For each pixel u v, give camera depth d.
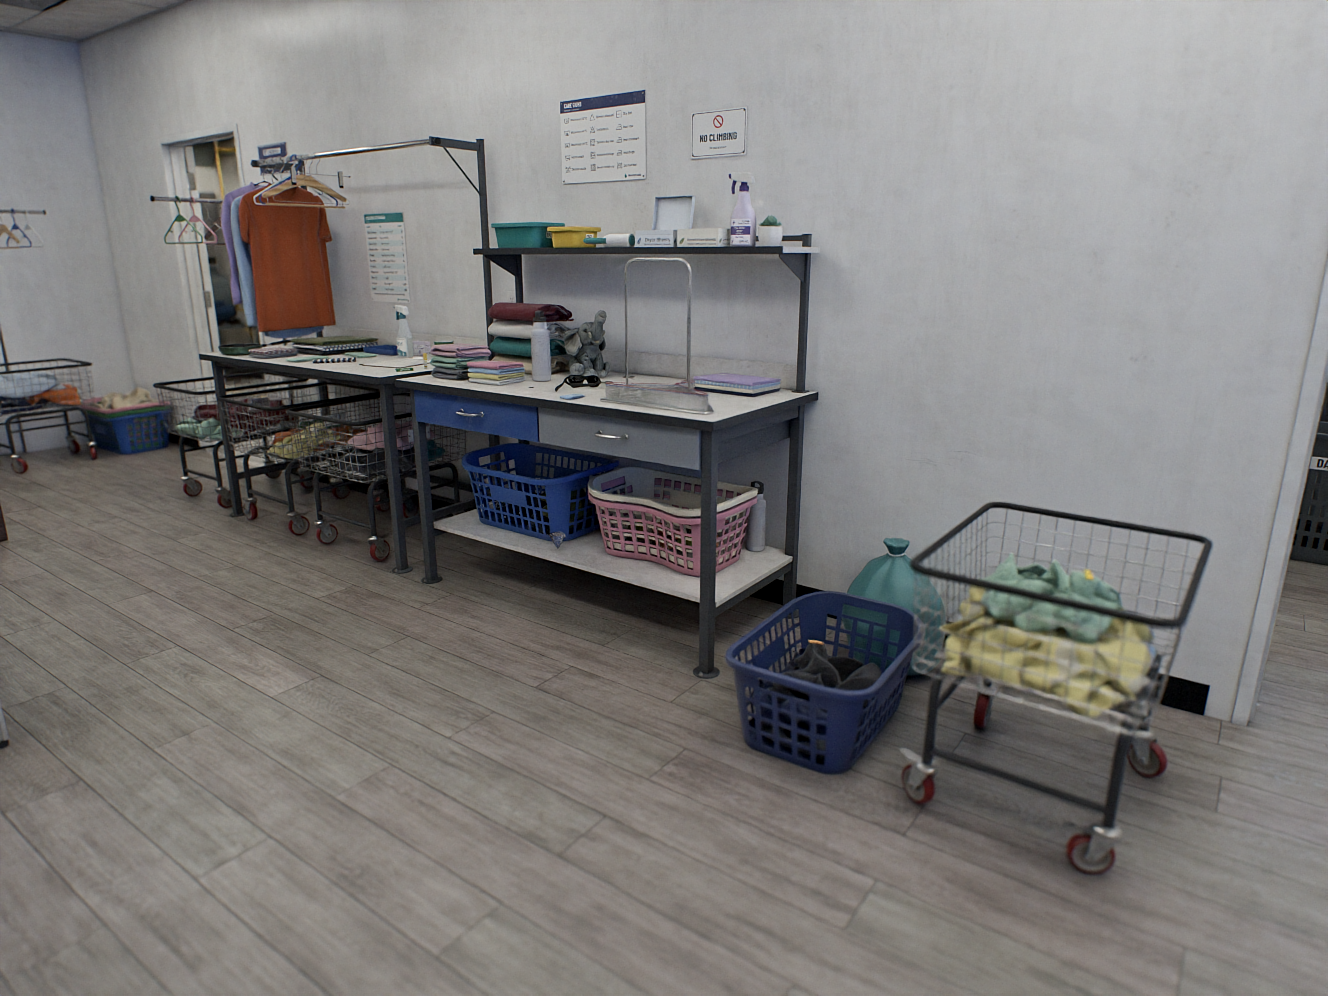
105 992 1.548
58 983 1.566
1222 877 1.843
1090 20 2.280
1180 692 2.530
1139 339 2.387
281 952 1.646
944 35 2.506
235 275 4.164
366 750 2.331
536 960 1.633
